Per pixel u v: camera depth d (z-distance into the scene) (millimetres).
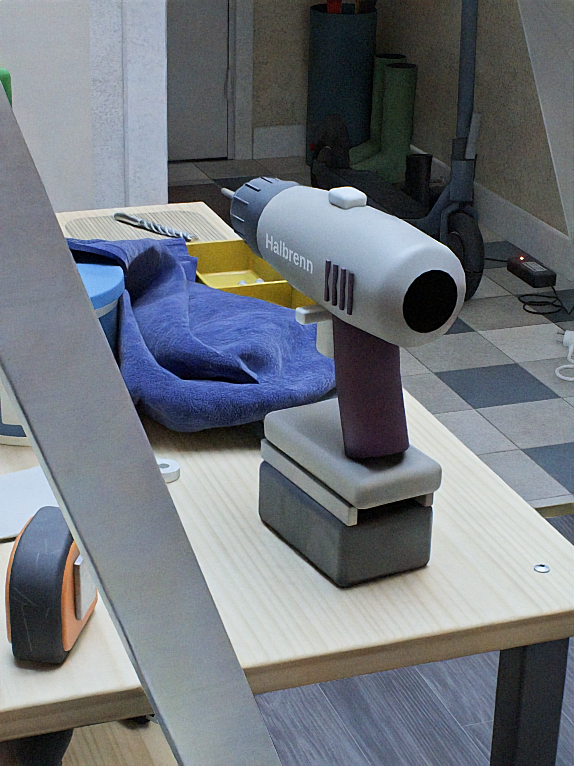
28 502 1004
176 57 4767
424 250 838
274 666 855
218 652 681
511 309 3733
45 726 819
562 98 151
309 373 1123
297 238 900
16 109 2084
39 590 820
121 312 1116
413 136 4762
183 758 694
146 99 2174
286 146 4986
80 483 618
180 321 1123
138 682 831
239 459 1084
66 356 595
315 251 882
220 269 1436
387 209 3957
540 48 150
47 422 601
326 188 4296
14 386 589
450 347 3494
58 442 607
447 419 3130
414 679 2272
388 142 4602
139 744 1712
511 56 4122
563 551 974
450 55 4461
